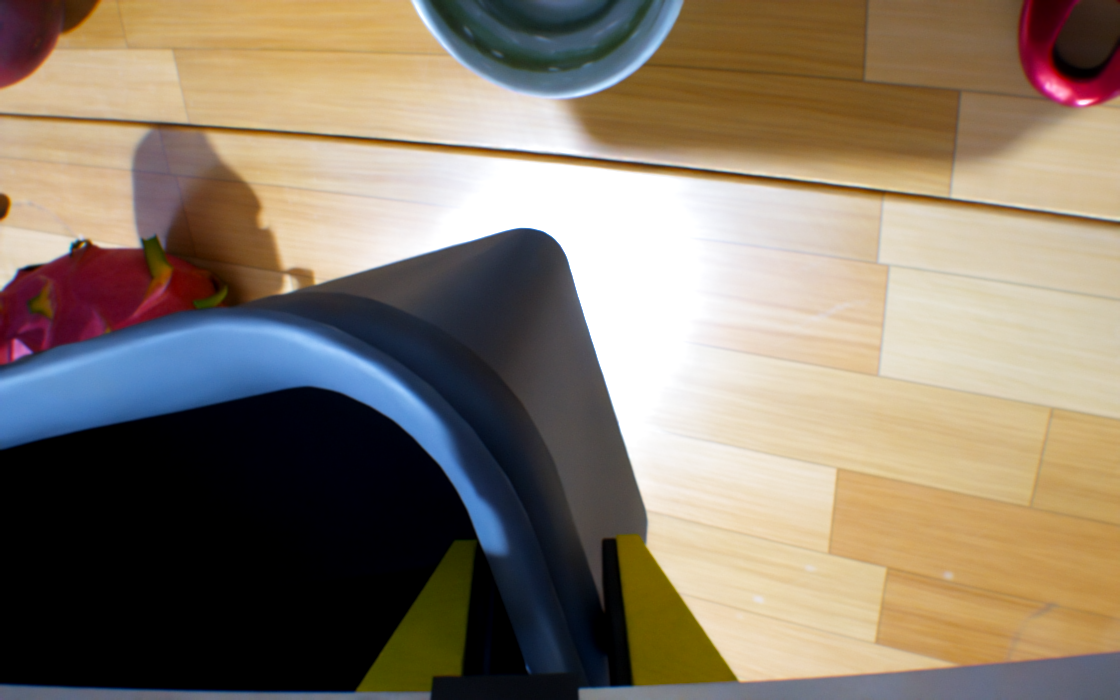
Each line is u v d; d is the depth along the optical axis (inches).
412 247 15.34
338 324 4.52
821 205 12.08
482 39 12.31
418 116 14.11
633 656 4.46
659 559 16.20
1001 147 10.74
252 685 9.69
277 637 10.43
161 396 4.59
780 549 14.97
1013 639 13.82
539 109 13.19
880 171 11.53
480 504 4.18
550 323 7.70
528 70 12.14
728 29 11.52
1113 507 12.15
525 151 13.80
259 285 17.35
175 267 16.77
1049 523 12.68
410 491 10.54
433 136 14.16
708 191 12.68
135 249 16.81
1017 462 12.49
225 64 15.25
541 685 2.93
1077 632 13.27
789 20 11.14
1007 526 13.00
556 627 4.21
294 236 16.38
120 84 16.54
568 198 13.67
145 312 16.04
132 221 18.14
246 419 10.65
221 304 17.36
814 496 14.21
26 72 15.49
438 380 4.48
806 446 13.87
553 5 11.99
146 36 15.72
